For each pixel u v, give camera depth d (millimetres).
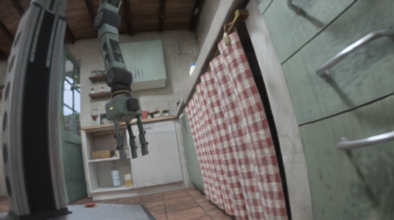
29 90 418
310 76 341
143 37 3011
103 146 2455
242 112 590
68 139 2112
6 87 396
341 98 274
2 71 2383
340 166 282
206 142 1084
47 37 495
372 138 184
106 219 384
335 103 288
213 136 947
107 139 2489
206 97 884
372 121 215
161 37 3067
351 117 256
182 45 3093
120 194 2052
